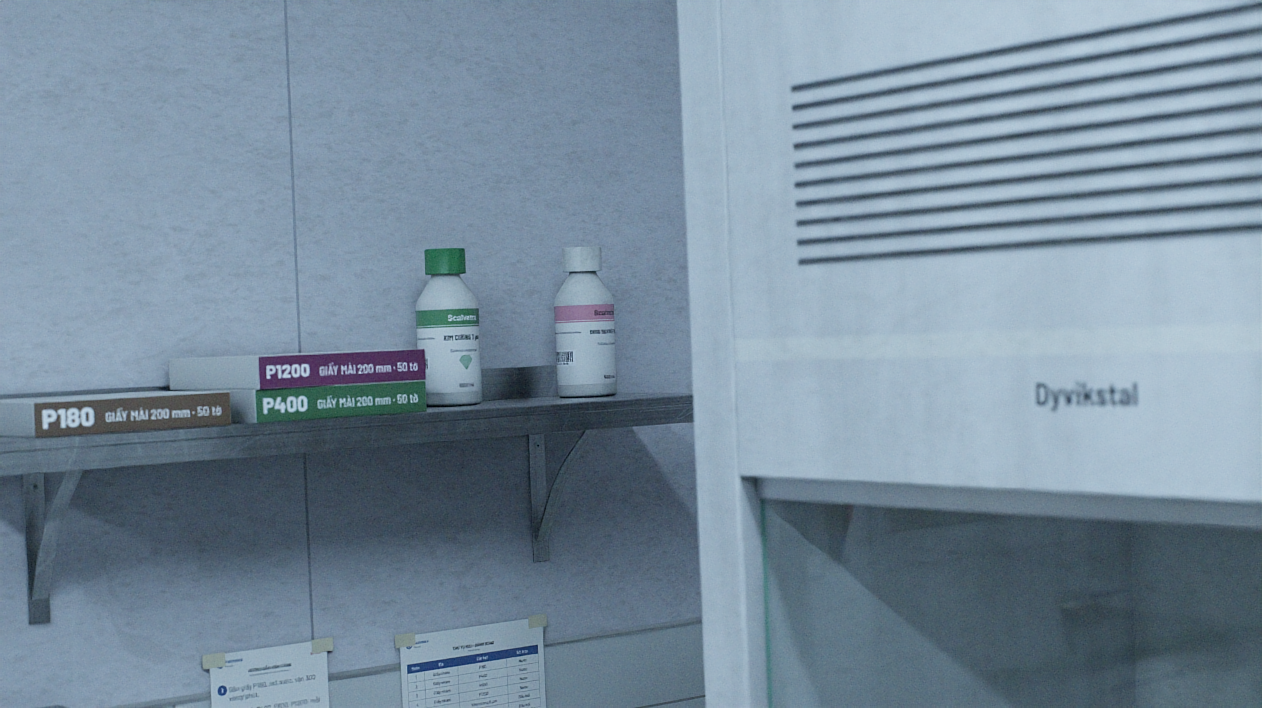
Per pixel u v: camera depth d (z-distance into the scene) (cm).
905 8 155.1
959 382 152.2
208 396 204.6
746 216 171.2
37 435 193.6
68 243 218.0
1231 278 132.1
